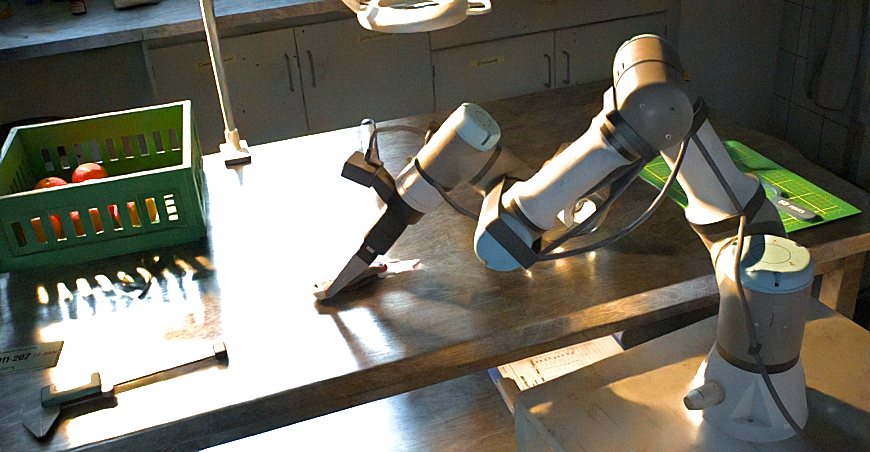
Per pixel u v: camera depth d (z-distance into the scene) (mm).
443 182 1013
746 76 3417
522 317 1061
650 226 1242
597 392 1010
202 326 1089
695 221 981
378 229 1033
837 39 3035
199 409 945
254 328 1077
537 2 2889
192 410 944
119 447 919
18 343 1081
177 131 1488
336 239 1268
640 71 847
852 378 1001
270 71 2677
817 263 1180
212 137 2705
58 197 1191
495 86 2974
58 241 1228
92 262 1255
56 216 1299
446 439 1746
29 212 1190
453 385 1897
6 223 1196
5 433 929
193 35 2565
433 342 1027
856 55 2997
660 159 1435
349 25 2700
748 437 920
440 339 1031
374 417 1820
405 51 2803
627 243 1203
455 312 1080
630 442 933
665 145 836
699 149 915
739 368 910
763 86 3470
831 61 3073
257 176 1487
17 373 1025
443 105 2937
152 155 1495
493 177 998
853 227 1202
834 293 1297
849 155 2590
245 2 2651
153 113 1462
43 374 1020
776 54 3421
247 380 985
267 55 2651
